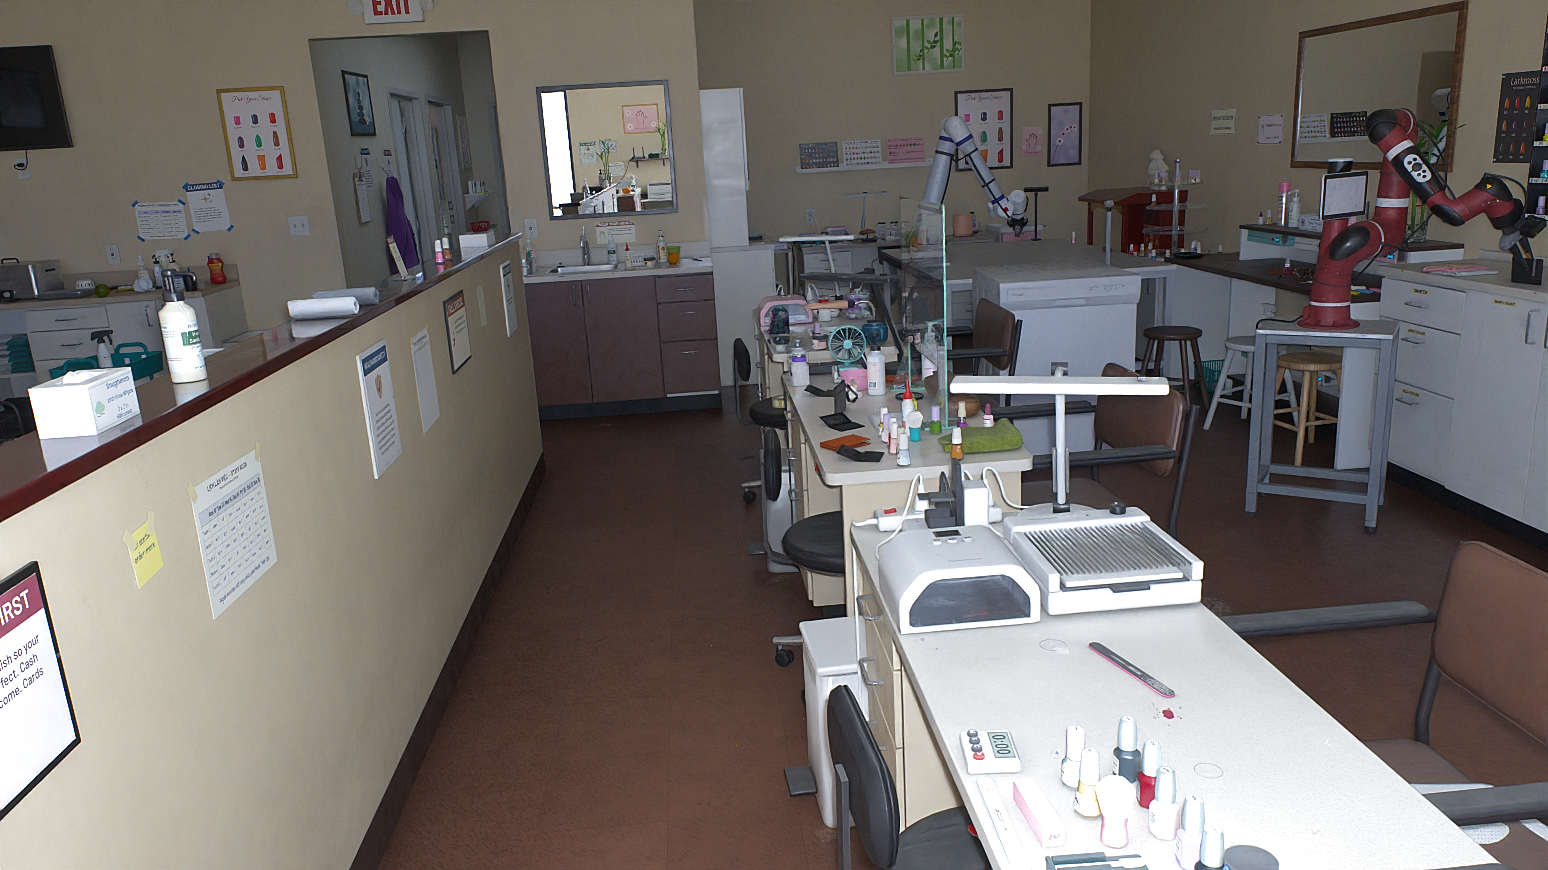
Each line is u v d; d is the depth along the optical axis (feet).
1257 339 13.469
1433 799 4.415
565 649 11.380
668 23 21.142
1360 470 15.599
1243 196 20.833
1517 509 12.487
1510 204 11.937
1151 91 24.531
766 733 9.530
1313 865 3.700
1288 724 4.565
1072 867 3.669
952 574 5.520
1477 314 12.893
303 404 7.263
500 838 8.269
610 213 21.900
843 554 9.605
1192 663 5.125
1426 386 13.912
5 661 3.989
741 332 23.270
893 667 6.318
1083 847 3.860
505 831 8.351
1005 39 27.718
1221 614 11.315
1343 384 15.372
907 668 5.369
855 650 8.037
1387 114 12.428
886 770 4.633
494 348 14.283
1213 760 4.339
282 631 6.630
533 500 16.400
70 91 20.602
